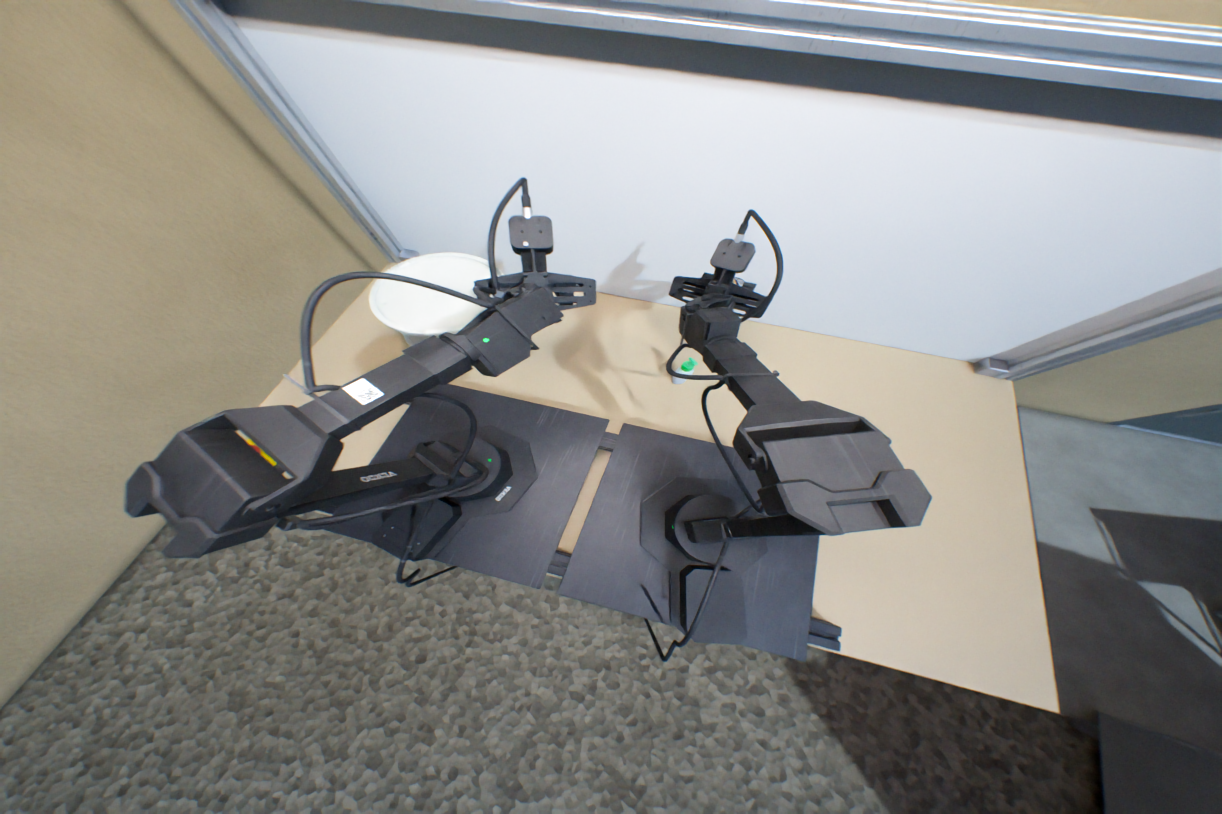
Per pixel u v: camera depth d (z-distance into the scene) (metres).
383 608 1.203
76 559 1.115
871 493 0.250
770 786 1.017
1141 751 0.927
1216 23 0.504
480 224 0.803
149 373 1.119
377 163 0.705
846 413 0.308
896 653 0.598
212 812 0.985
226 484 0.249
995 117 0.418
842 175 0.520
